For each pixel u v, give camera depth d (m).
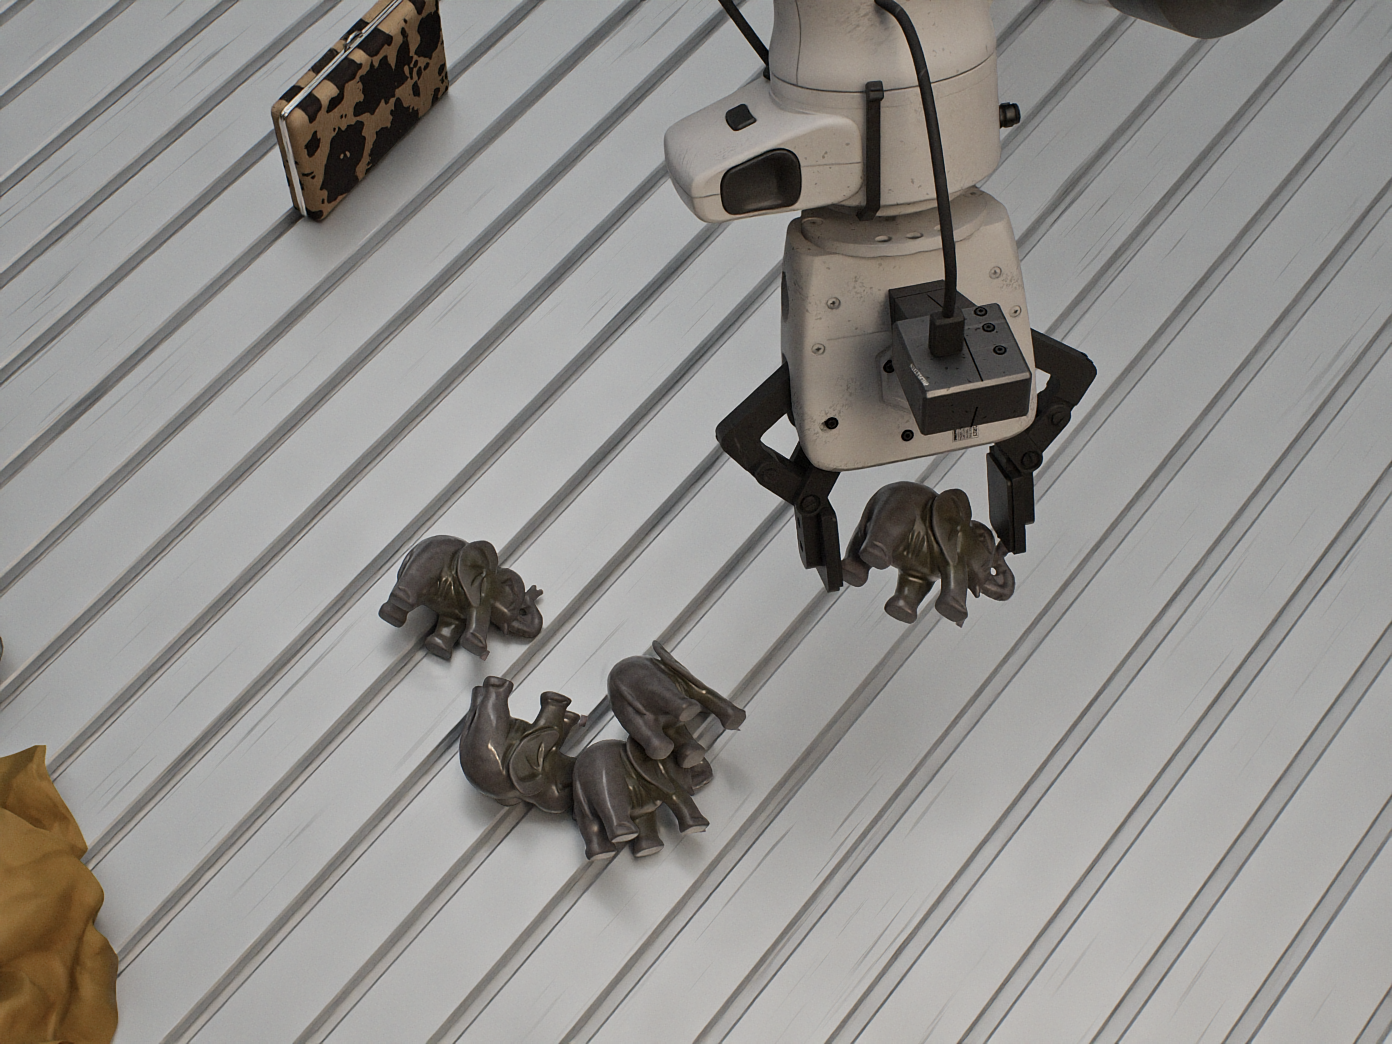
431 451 1.137
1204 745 1.061
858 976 1.000
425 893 1.017
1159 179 1.232
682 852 1.029
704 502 1.124
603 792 0.992
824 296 0.836
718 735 1.061
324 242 1.203
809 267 0.833
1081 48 1.280
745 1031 0.987
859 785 1.047
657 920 1.012
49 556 1.103
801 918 1.026
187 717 1.060
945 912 1.028
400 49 1.180
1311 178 1.234
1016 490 0.908
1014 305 0.853
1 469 1.130
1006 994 1.009
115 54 1.268
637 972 1.012
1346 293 1.195
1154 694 1.073
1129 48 1.280
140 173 1.225
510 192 1.222
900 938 1.009
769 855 1.029
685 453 1.138
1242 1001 0.997
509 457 1.136
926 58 0.778
